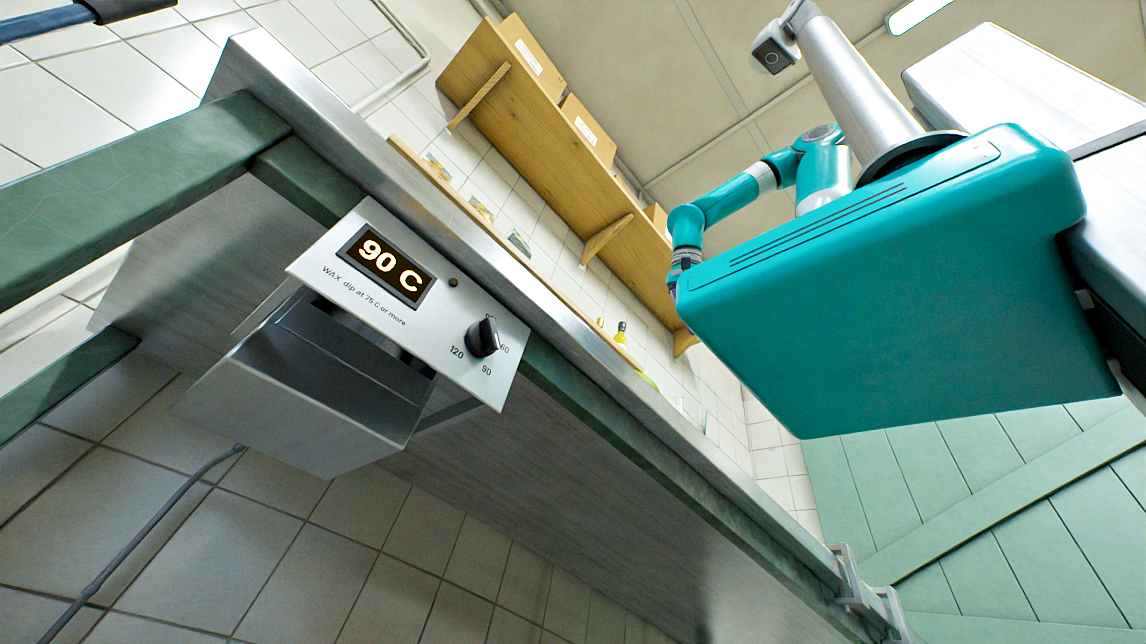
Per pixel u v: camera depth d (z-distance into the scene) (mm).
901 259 389
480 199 1516
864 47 2060
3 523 616
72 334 714
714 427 2166
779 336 476
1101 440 1576
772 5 2011
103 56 895
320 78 1228
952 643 1493
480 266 463
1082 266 359
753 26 2068
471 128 1644
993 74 527
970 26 1970
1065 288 384
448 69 1536
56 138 797
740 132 2376
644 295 2073
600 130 1859
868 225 386
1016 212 348
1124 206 344
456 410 470
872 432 2001
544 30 2228
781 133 2347
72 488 659
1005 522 1595
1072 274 383
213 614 704
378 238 404
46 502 641
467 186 1493
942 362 459
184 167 320
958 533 1631
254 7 1175
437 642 901
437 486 924
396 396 511
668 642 1366
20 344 678
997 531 1593
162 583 681
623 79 2303
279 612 754
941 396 491
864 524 1817
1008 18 1940
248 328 411
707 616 1141
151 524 678
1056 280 380
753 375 527
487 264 459
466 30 1899
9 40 627
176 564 696
